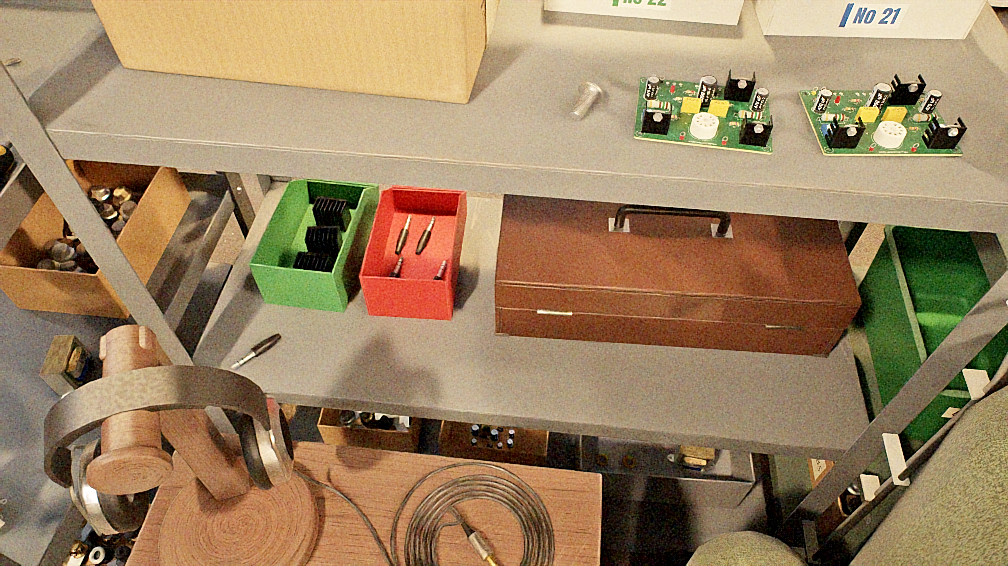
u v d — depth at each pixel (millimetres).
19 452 806
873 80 572
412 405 819
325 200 968
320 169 538
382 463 721
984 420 457
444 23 501
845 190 495
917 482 521
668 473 1162
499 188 532
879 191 494
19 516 760
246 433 545
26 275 867
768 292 777
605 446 1192
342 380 839
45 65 775
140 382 458
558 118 544
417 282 836
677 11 620
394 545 670
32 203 645
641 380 837
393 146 525
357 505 694
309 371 847
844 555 886
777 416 807
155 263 973
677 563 1193
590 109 551
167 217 993
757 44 604
